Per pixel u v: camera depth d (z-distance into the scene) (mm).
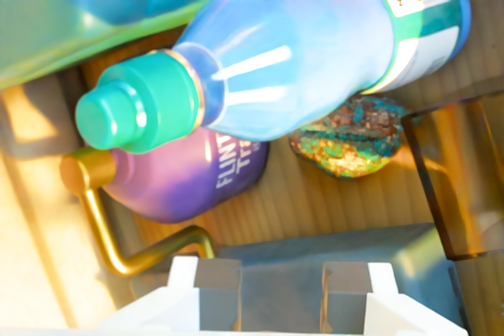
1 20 436
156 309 169
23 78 524
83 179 501
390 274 194
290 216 600
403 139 508
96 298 664
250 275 553
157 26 504
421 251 501
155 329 162
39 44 429
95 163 506
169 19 482
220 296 182
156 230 673
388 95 521
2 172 593
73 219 647
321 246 538
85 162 501
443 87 500
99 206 515
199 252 593
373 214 565
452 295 526
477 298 554
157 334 147
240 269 191
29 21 426
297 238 575
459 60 488
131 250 696
